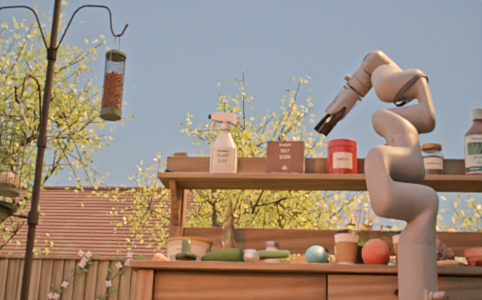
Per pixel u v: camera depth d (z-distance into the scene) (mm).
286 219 13360
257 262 2289
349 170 2652
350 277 2272
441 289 2239
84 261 7324
